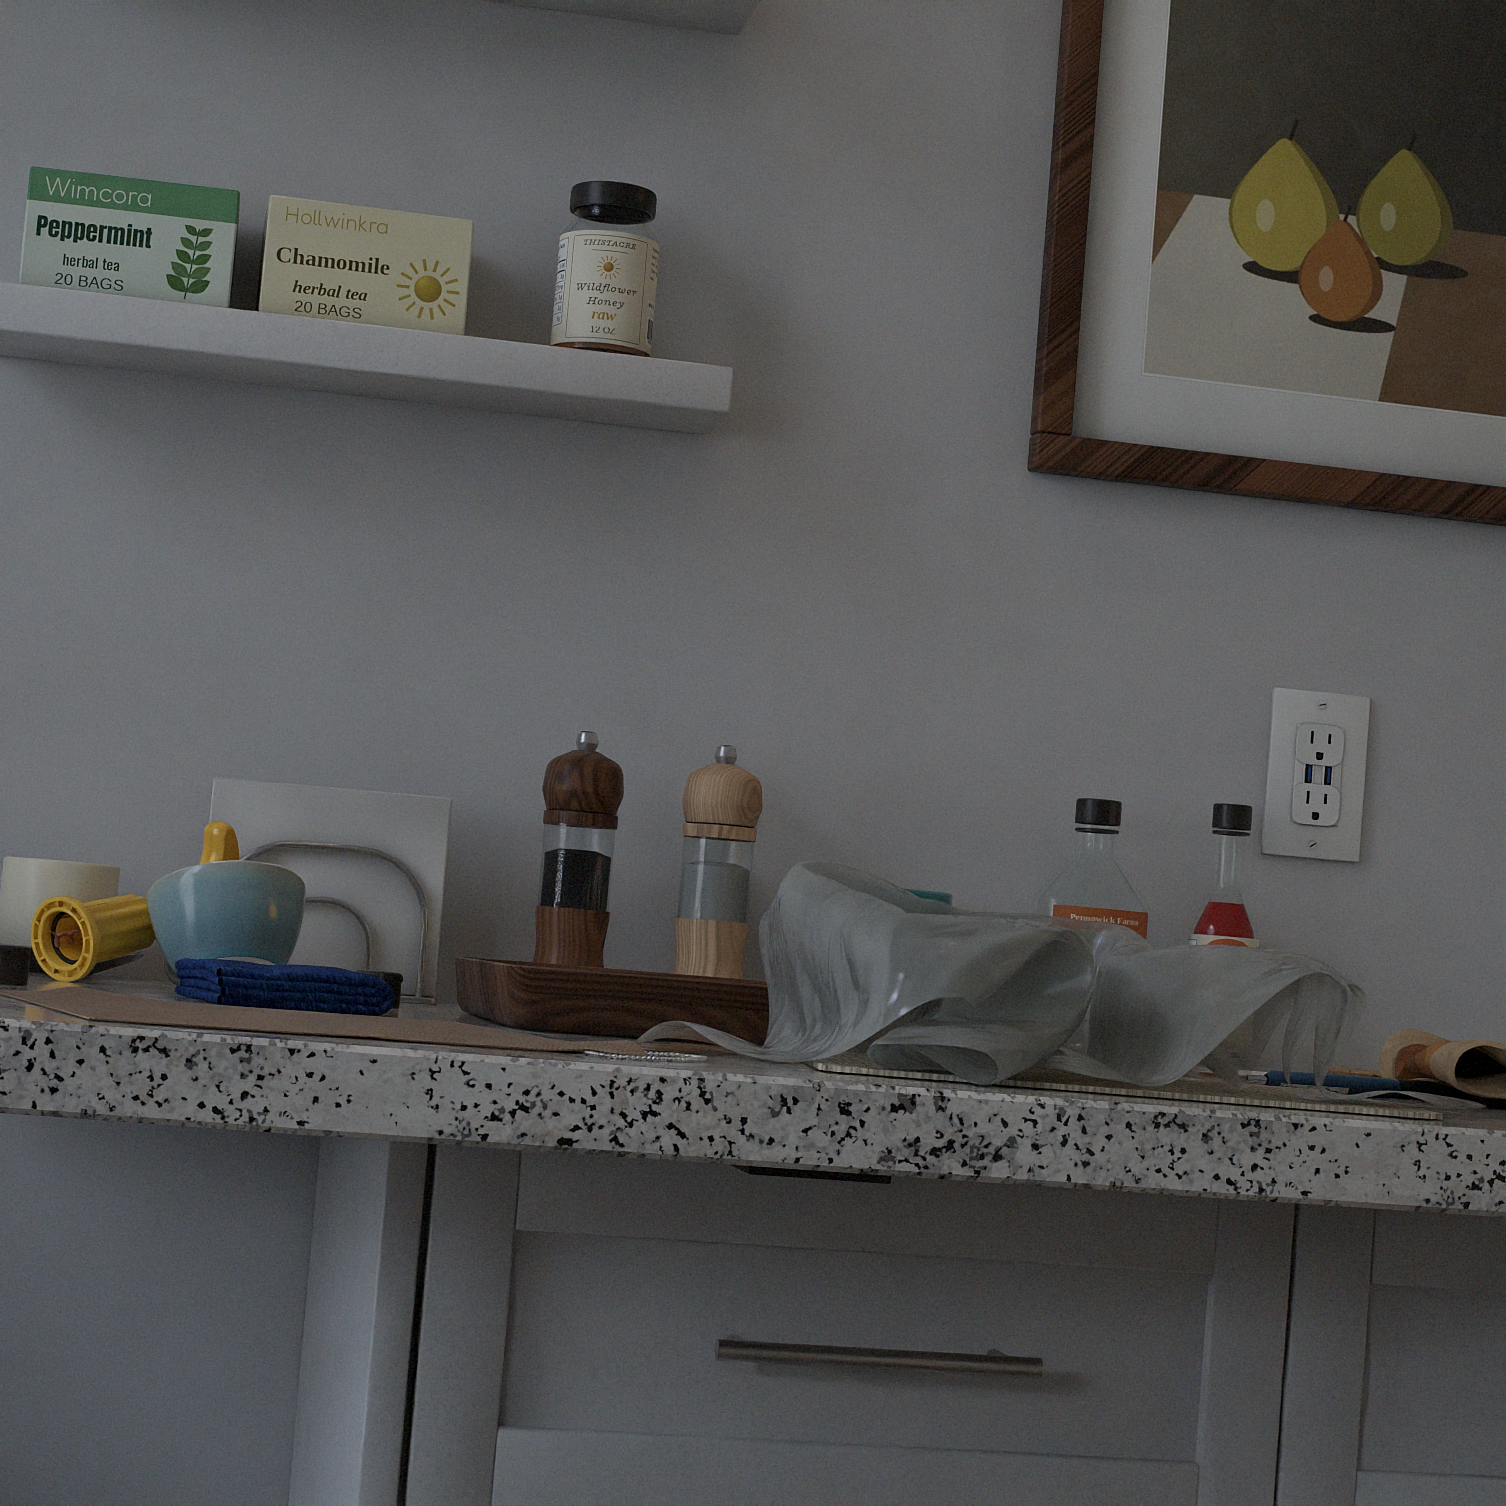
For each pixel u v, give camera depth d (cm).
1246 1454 149.8
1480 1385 153.0
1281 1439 150.4
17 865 184.0
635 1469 144.1
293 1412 194.1
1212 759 207.9
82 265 187.4
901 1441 147.3
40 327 185.5
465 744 198.3
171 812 194.6
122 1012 126.7
